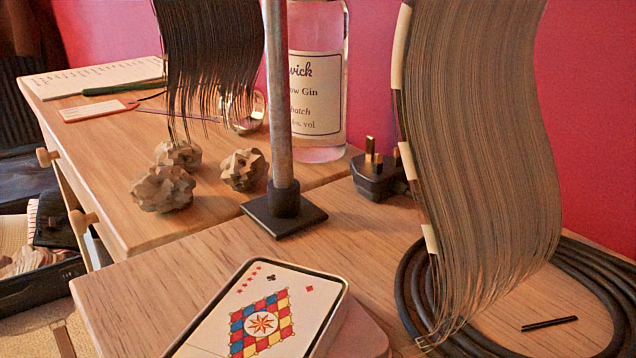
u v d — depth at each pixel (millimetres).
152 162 502
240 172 419
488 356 243
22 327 1271
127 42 1257
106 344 257
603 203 355
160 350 254
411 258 320
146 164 498
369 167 395
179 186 405
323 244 339
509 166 100
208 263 320
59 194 1542
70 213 524
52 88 720
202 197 437
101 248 798
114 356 250
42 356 1185
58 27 2057
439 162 89
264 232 352
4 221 1457
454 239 89
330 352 240
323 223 363
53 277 1302
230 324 234
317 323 235
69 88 720
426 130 87
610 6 311
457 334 256
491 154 97
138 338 261
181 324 270
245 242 341
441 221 88
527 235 104
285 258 324
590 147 350
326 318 241
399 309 275
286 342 224
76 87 725
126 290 296
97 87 701
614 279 298
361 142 571
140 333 264
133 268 315
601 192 354
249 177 425
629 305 275
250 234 350
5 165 1847
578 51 336
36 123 2167
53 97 685
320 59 433
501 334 264
